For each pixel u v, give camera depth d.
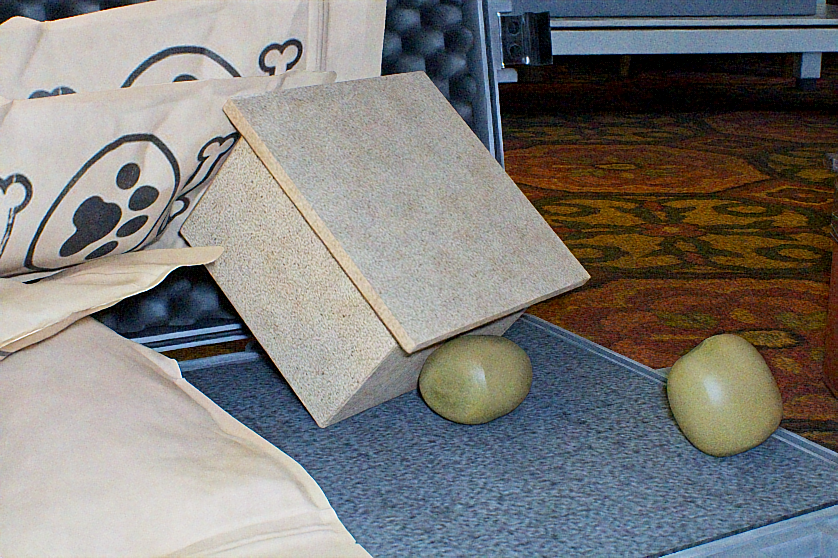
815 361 0.896
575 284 0.647
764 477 0.555
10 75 0.590
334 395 0.597
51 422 0.504
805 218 1.331
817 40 1.909
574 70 2.660
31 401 0.516
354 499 0.533
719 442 0.565
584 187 1.483
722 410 0.561
